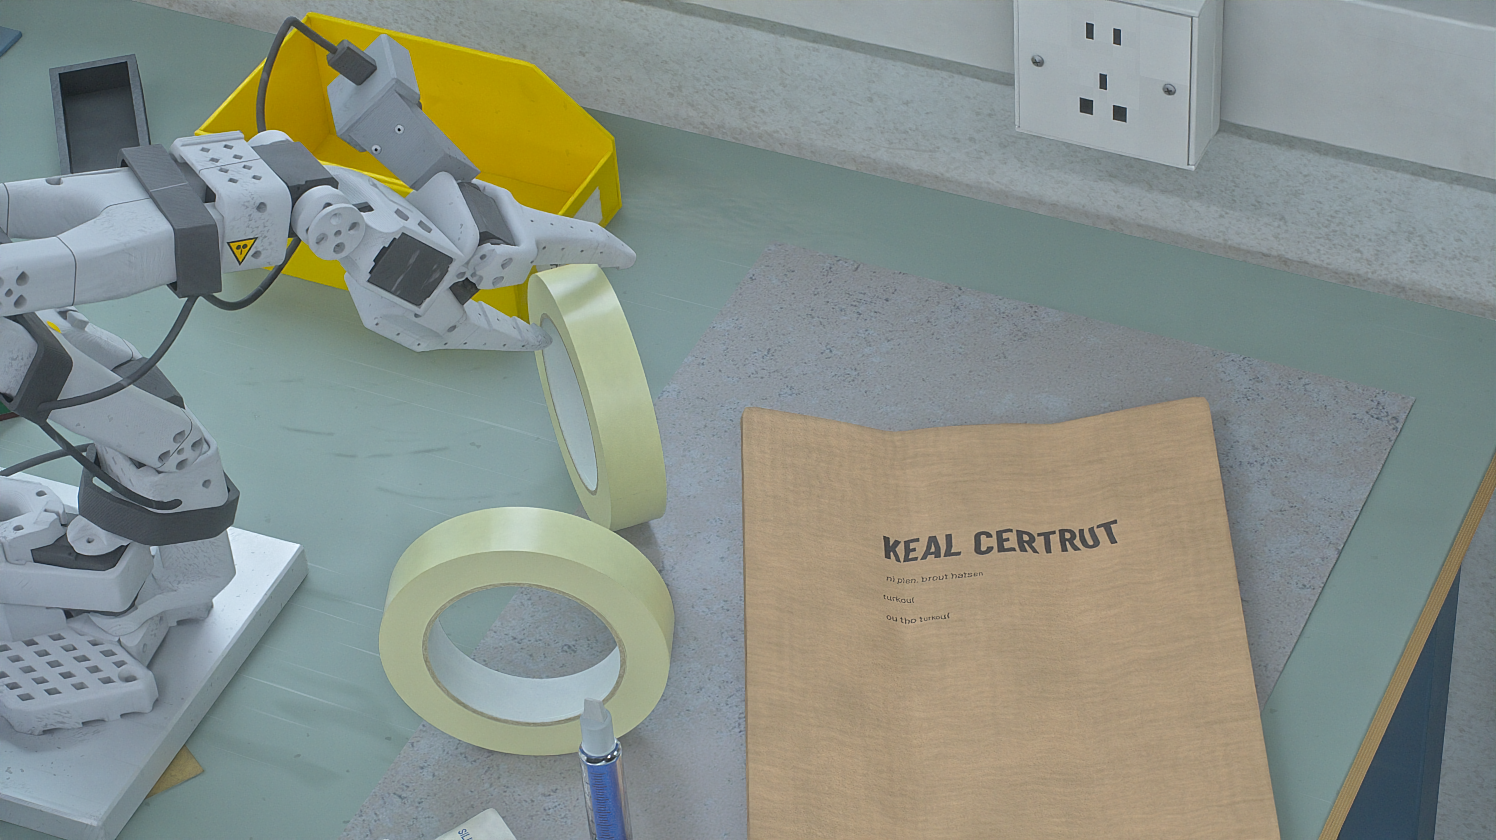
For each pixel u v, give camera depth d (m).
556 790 1.395
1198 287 1.607
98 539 1.399
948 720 1.402
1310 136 1.551
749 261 1.643
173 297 1.651
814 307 1.612
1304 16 1.511
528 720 1.398
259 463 1.557
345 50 1.405
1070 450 1.518
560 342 1.511
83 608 1.412
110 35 1.818
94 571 1.400
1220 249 1.650
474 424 1.568
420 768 1.409
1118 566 1.458
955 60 1.614
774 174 1.692
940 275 1.626
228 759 1.422
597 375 1.428
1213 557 1.449
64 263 1.278
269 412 1.583
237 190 1.324
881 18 1.617
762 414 1.523
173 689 1.429
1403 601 1.446
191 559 1.427
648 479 1.446
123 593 1.405
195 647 1.447
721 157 1.705
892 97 1.679
